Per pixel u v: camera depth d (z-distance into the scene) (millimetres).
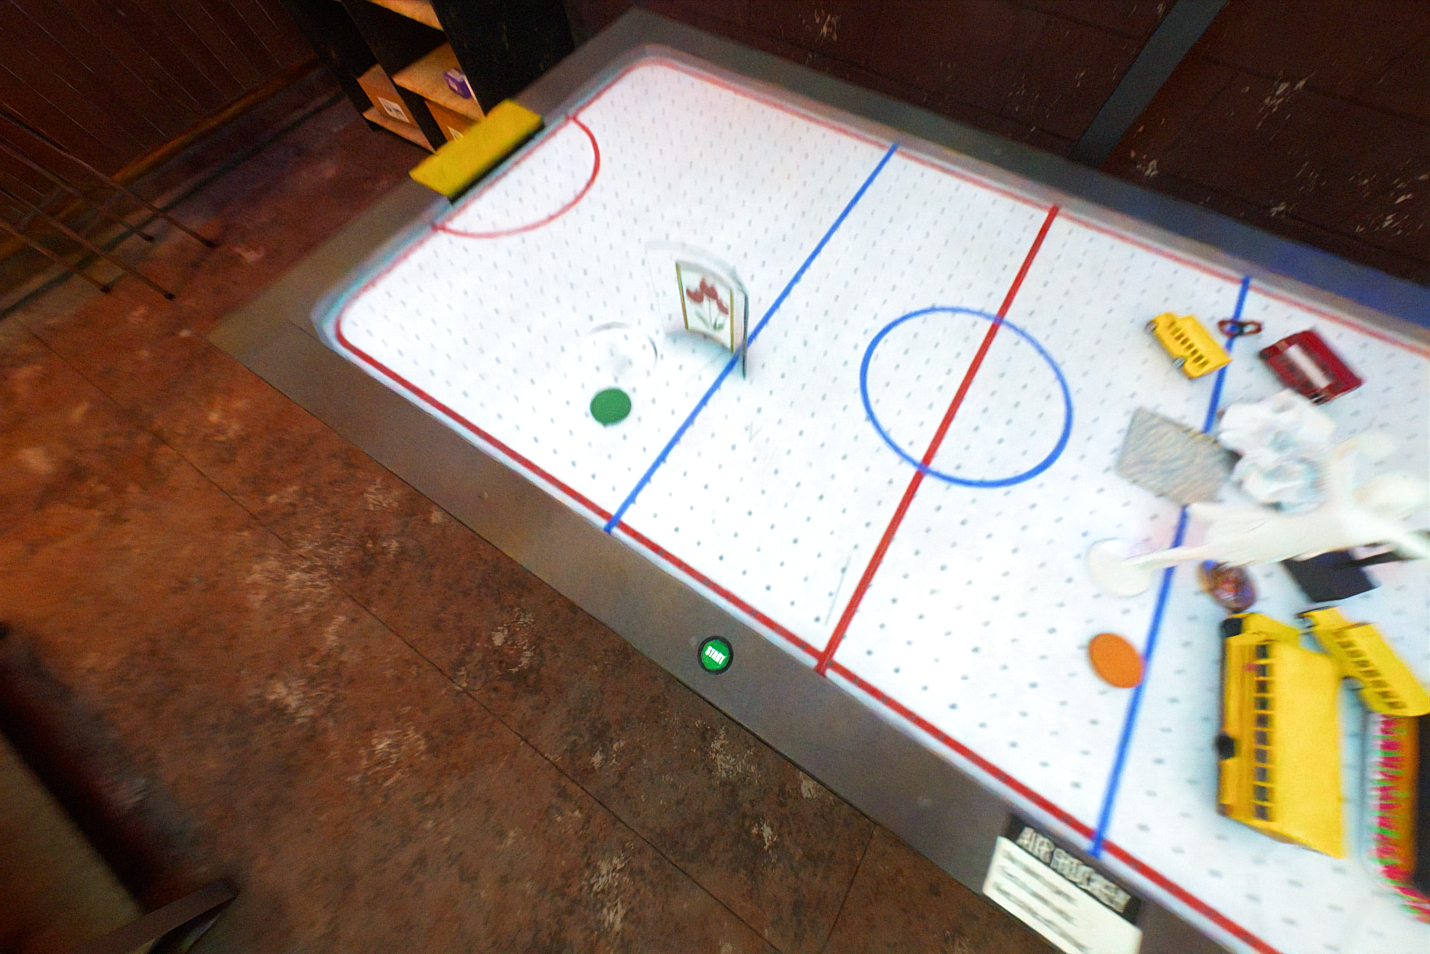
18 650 1252
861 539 572
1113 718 496
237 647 1252
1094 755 483
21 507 1409
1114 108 723
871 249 759
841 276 737
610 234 774
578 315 709
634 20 987
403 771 1140
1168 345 668
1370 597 543
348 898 1046
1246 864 447
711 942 1014
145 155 1748
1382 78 811
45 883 930
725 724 1176
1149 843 454
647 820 1100
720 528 578
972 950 1007
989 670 514
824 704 483
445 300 721
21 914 912
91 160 1745
